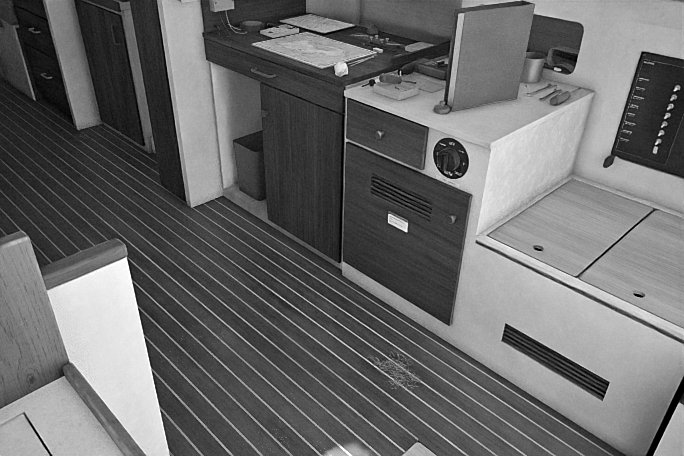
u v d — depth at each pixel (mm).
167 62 2485
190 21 2454
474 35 1711
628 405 1631
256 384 1900
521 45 1818
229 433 1737
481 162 1685
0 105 3951
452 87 1797
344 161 2167
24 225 2689
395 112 1836
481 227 1806
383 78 1878
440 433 1751
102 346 818
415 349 2049
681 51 1775
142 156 3329
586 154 2111
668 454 1528
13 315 657
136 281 2349
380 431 1752
